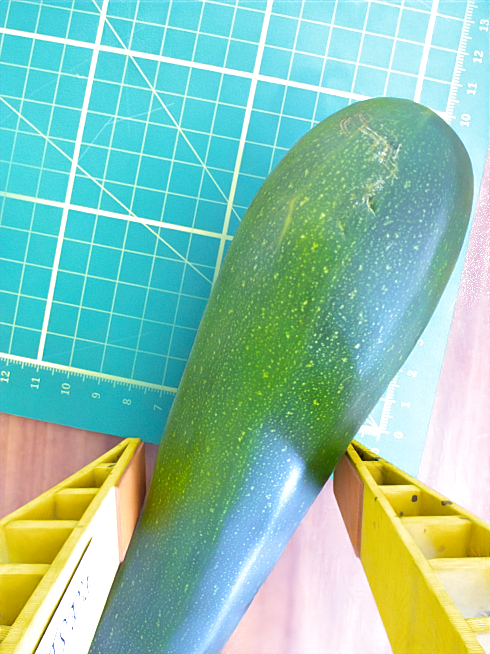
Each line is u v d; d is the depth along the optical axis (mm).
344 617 161
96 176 151
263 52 148
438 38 148
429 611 72
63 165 151
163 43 148
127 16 148
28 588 76
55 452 159
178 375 154
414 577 78
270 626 162
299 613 161
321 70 148
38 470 160
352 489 118
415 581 78
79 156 151
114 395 154
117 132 150
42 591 71
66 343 154
